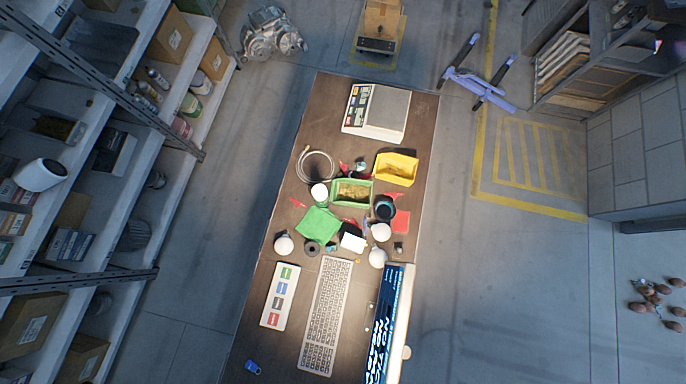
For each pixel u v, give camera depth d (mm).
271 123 2209
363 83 1257
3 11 863
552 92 1958
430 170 2090
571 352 1740
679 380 1694
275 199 2031
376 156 1155
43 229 1107
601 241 1934
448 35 2450
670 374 1704
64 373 1440
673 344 1750
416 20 2500
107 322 1691
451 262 1898
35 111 1211
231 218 1992
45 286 1168
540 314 1803
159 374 1715
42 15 966
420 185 1118
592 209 1962
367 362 781
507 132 2177
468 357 1735
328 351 933
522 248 1923
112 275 1506
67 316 1352
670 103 1607
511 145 2146
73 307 1364
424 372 1712
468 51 2261
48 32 976
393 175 1126
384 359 597
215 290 1853
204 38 1830
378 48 2242
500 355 1737
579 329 1777
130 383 1702
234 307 1823
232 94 2287
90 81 1157
